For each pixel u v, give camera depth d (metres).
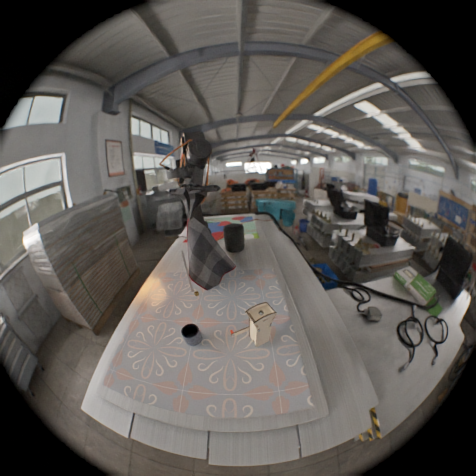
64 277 0.958
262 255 0.683
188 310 0.426
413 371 0.232
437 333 0.281
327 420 0.138
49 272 0.838
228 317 0.400
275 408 0.180
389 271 1.695
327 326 0.357
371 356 0.449
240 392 0.219
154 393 0.202
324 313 0.399
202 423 0.158
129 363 0.255
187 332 0.347
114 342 0.321
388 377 0.305
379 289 0.824
